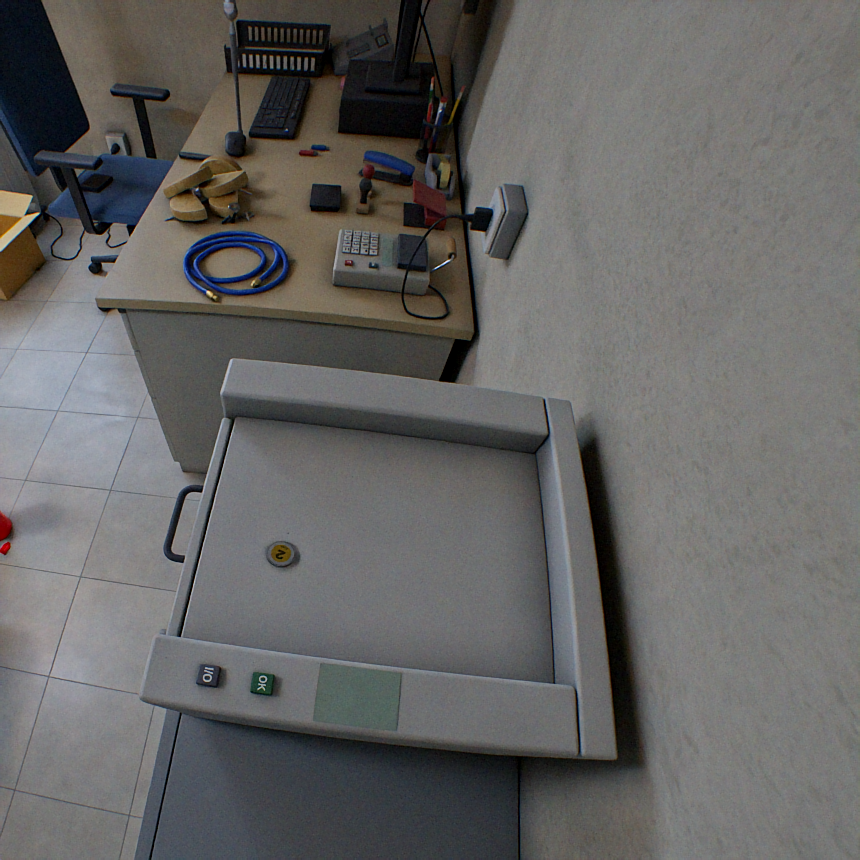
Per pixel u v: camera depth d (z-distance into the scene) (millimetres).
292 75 1509
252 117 1370
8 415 1768
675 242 372
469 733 331
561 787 432
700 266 342
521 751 328
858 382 232
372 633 399
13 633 1392
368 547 433
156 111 1942
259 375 480
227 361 1123
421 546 433
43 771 1221
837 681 222
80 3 1684
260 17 1637
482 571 422
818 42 297
